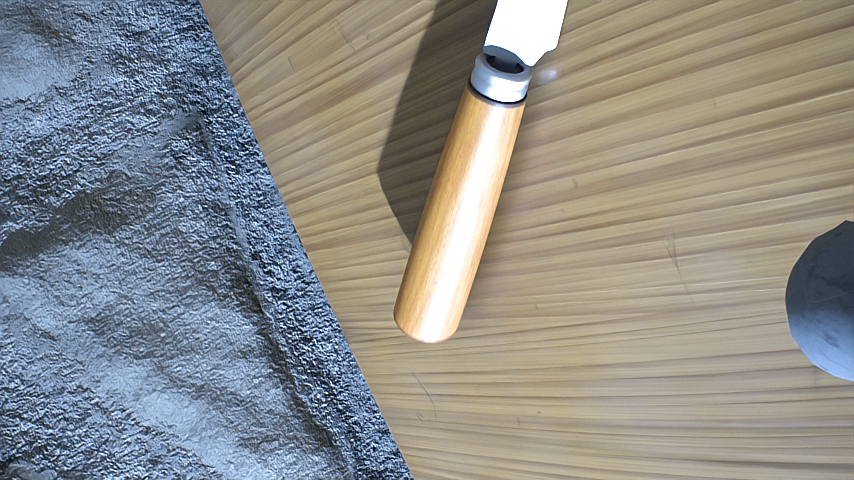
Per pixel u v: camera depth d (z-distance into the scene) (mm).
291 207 332
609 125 191
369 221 291
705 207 179
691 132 174
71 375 295
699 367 200
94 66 319
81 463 291
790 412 182
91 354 302
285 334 362
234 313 347
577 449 255
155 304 324
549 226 222
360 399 382
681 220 186
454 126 209
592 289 220
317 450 362
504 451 288
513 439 280
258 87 313
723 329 189
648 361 214
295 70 287
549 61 197
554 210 218
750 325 182
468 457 310
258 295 356
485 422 290
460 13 213
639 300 208
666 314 202
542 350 247
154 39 339
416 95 242
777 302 174
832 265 64
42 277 294
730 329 188
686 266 191
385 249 291
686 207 184
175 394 324
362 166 280
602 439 243
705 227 182
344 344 381
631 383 223
